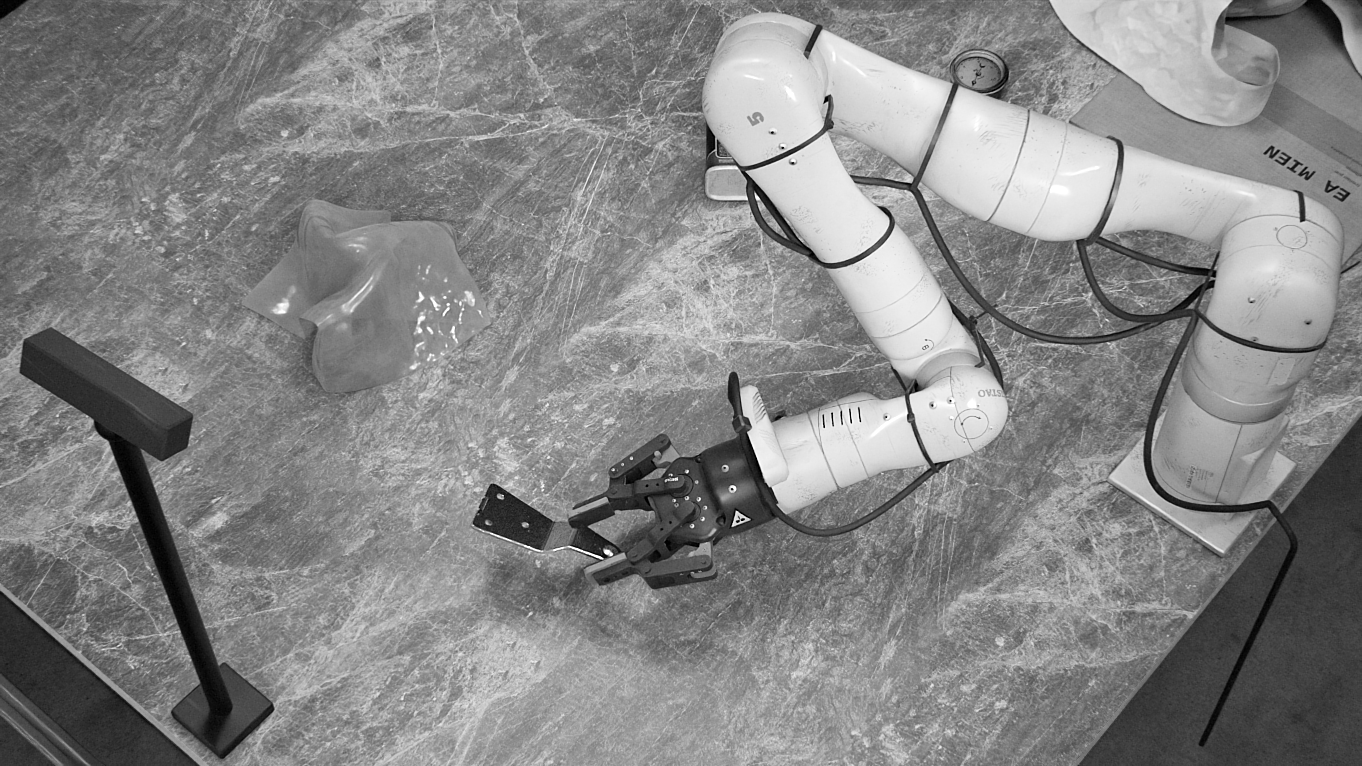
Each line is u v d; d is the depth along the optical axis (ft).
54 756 7.849
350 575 6.174
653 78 7.231
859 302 5.715
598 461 6.392
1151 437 5.801
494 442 6.427
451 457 6.397
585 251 6.825
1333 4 7.302
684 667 6.018
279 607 6.116
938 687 5.988
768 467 5.716
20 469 6.366
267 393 6.520
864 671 6.014
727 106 5.398
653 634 6.074
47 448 6.407
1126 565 6.205
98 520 6.271
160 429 4.554
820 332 6.655
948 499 6.325
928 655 6.042
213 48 7.295
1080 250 5.742
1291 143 7.069
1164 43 7.161
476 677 5.998
